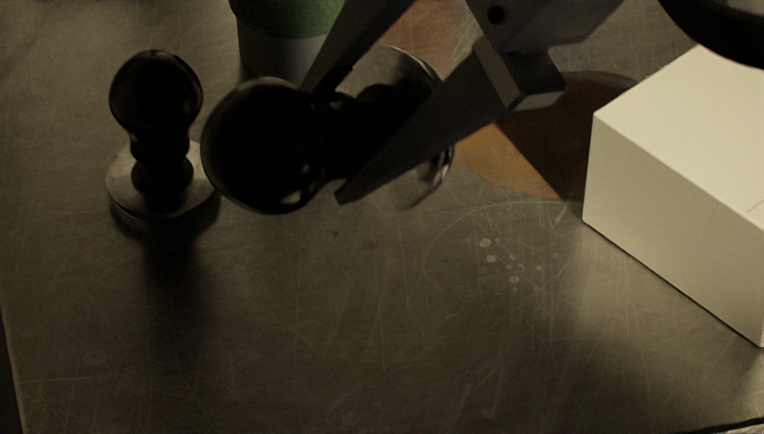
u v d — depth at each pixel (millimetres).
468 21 1299
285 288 1137
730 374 1096
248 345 1108
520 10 696
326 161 768
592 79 1260
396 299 1132
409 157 767
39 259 1151
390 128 803
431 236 1166
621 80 1260
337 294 1135
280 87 766
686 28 539
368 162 784
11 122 1230
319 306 1128
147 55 1128
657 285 1141
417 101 801
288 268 1148
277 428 1068
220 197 1187
